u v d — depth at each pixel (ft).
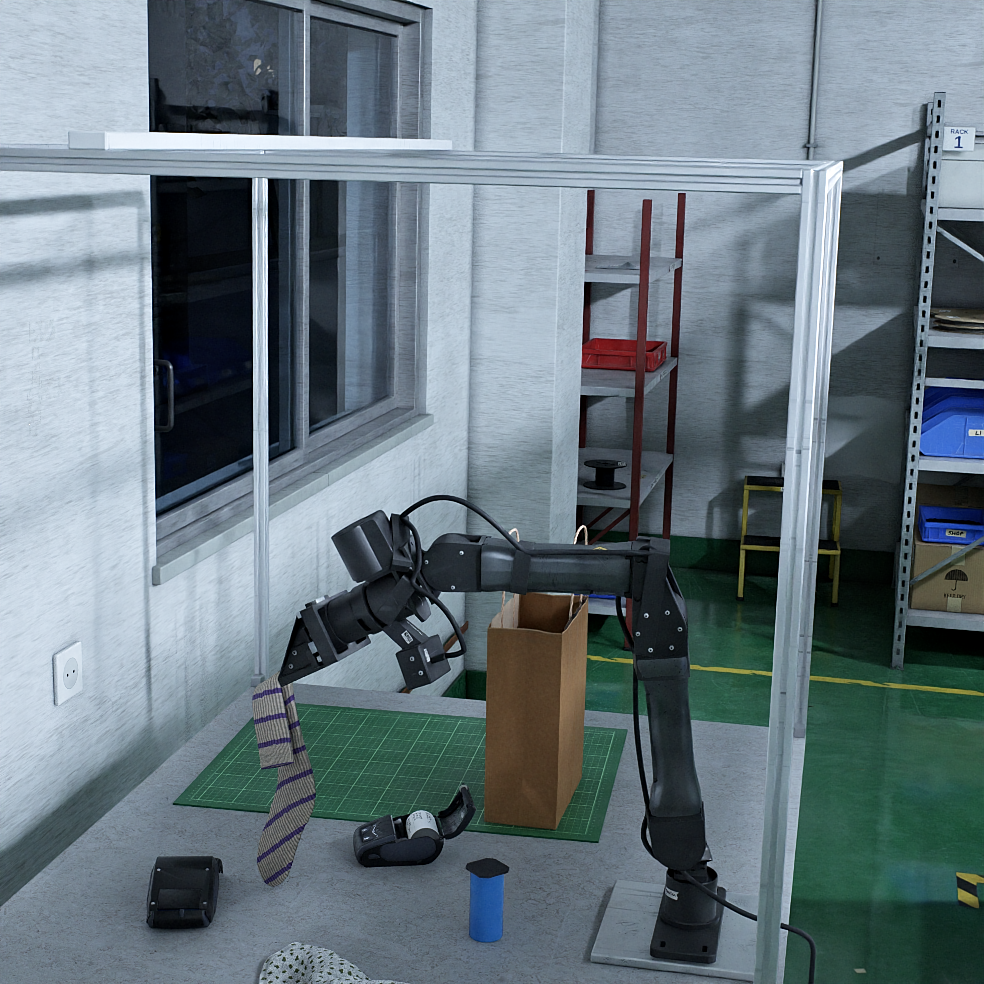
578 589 6.265
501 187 16.559
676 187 4.390
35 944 6.335
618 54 22.807
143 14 9.155
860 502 23.230
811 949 6.460
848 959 12.462
